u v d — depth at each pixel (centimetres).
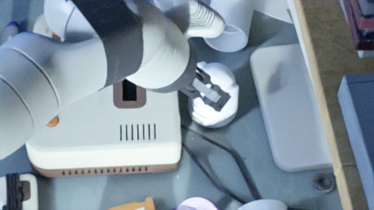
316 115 120.5
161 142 108.8
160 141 108.9
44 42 63.5
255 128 119.8
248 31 126.2
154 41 68.5
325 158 115.9
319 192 113.7
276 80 123.9
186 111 120.5
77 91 64.9
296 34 132.3
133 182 112.1
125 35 65.8
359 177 60.5
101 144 107.7
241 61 127.6
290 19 134.1
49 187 110.3
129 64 67.7
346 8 68.6
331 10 71.0
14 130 60.1
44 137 107.5
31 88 61.1
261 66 125.4
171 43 79.7
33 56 62.3
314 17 70.3
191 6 85.3
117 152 107.9
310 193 113.8
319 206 112.6
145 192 111.3
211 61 127.0
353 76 63.0
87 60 64.2
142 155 109.0
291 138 117.5
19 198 106.0
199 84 91.4
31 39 63.5
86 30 67.3
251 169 115.3
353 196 59.4
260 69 125.0
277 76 124.4
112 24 65.7
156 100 113.1
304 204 112.6
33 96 61.2
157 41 69.0
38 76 61.7
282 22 133.7
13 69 61.1
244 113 121.3
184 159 115.3
